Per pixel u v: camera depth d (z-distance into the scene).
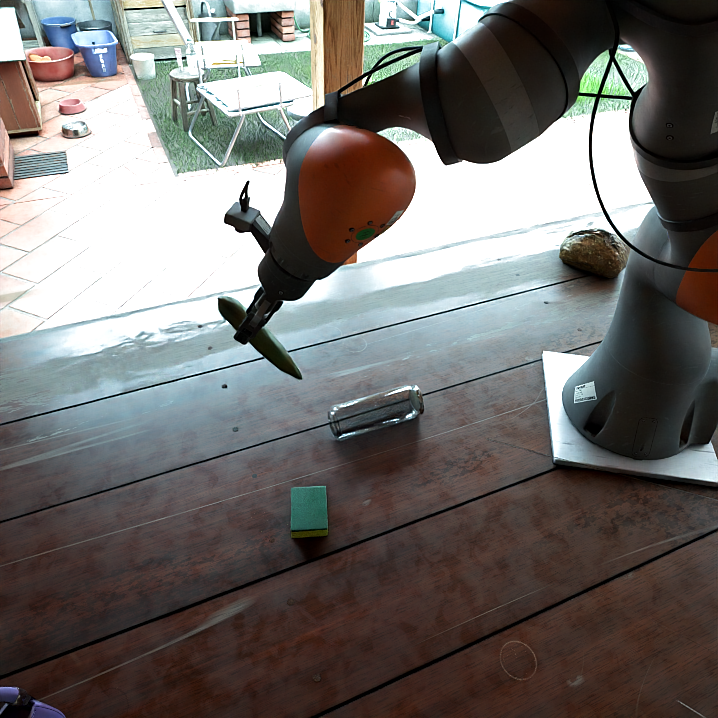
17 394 1.113
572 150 3.984
